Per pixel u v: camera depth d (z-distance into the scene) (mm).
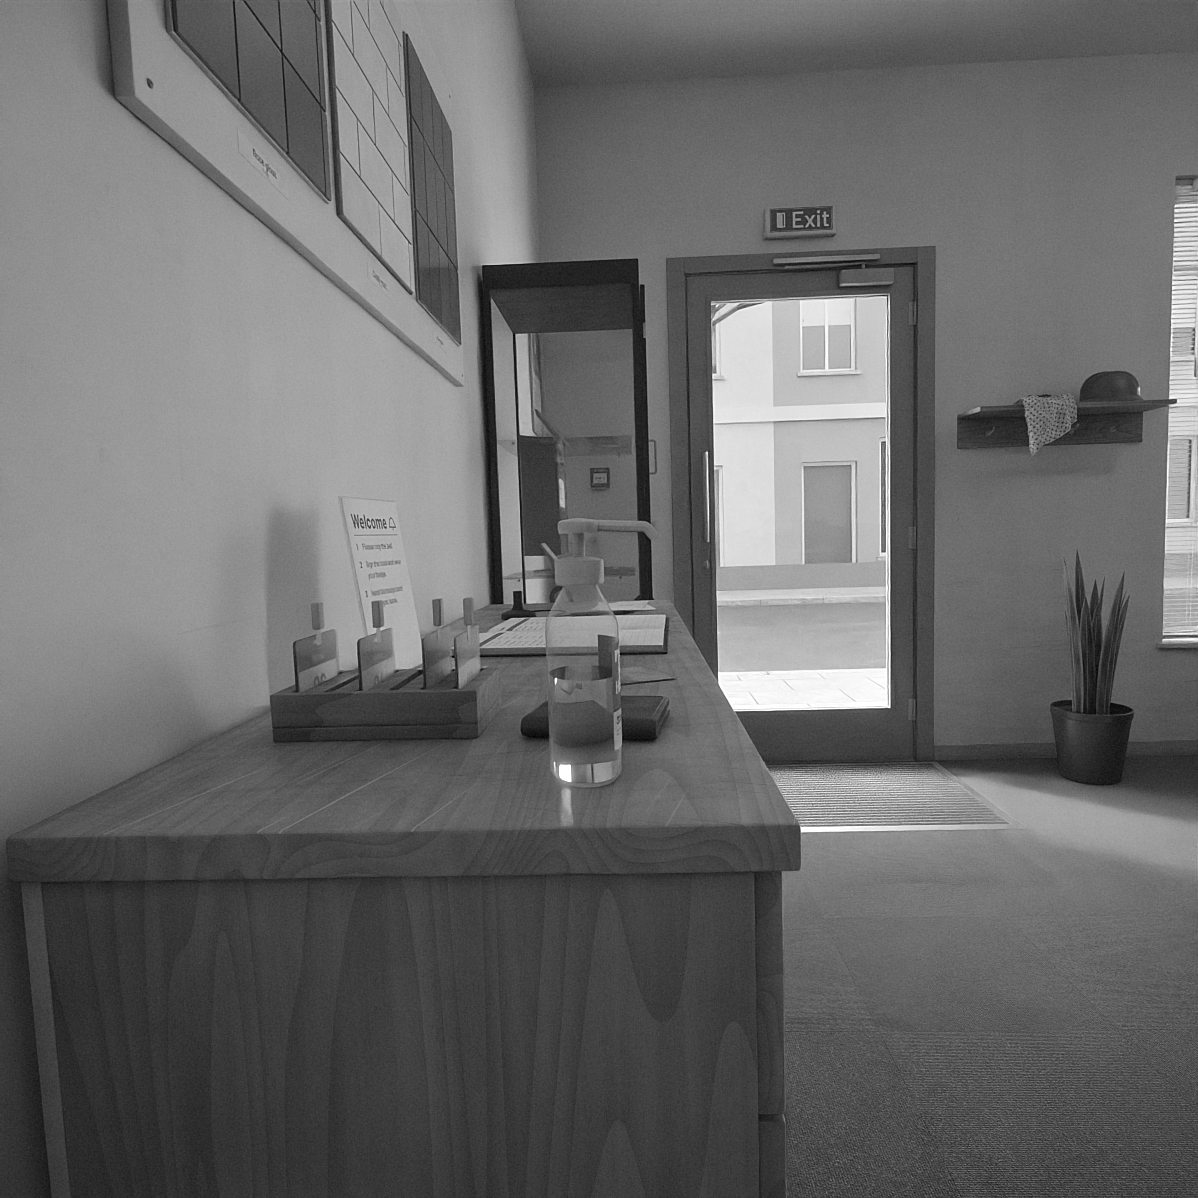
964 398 3514
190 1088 473
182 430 672
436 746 623
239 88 737
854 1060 1609
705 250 3502
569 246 3522
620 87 3457
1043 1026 1699
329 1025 466
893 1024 1722
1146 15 3109
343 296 1063
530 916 456
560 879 453
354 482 1085
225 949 464
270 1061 469
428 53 1501
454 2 1840
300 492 907
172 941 465
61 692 522
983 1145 1379
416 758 591
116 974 468
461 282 1829
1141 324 3459
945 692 3628
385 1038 465
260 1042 468
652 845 439
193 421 689
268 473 829
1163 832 2727
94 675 554
